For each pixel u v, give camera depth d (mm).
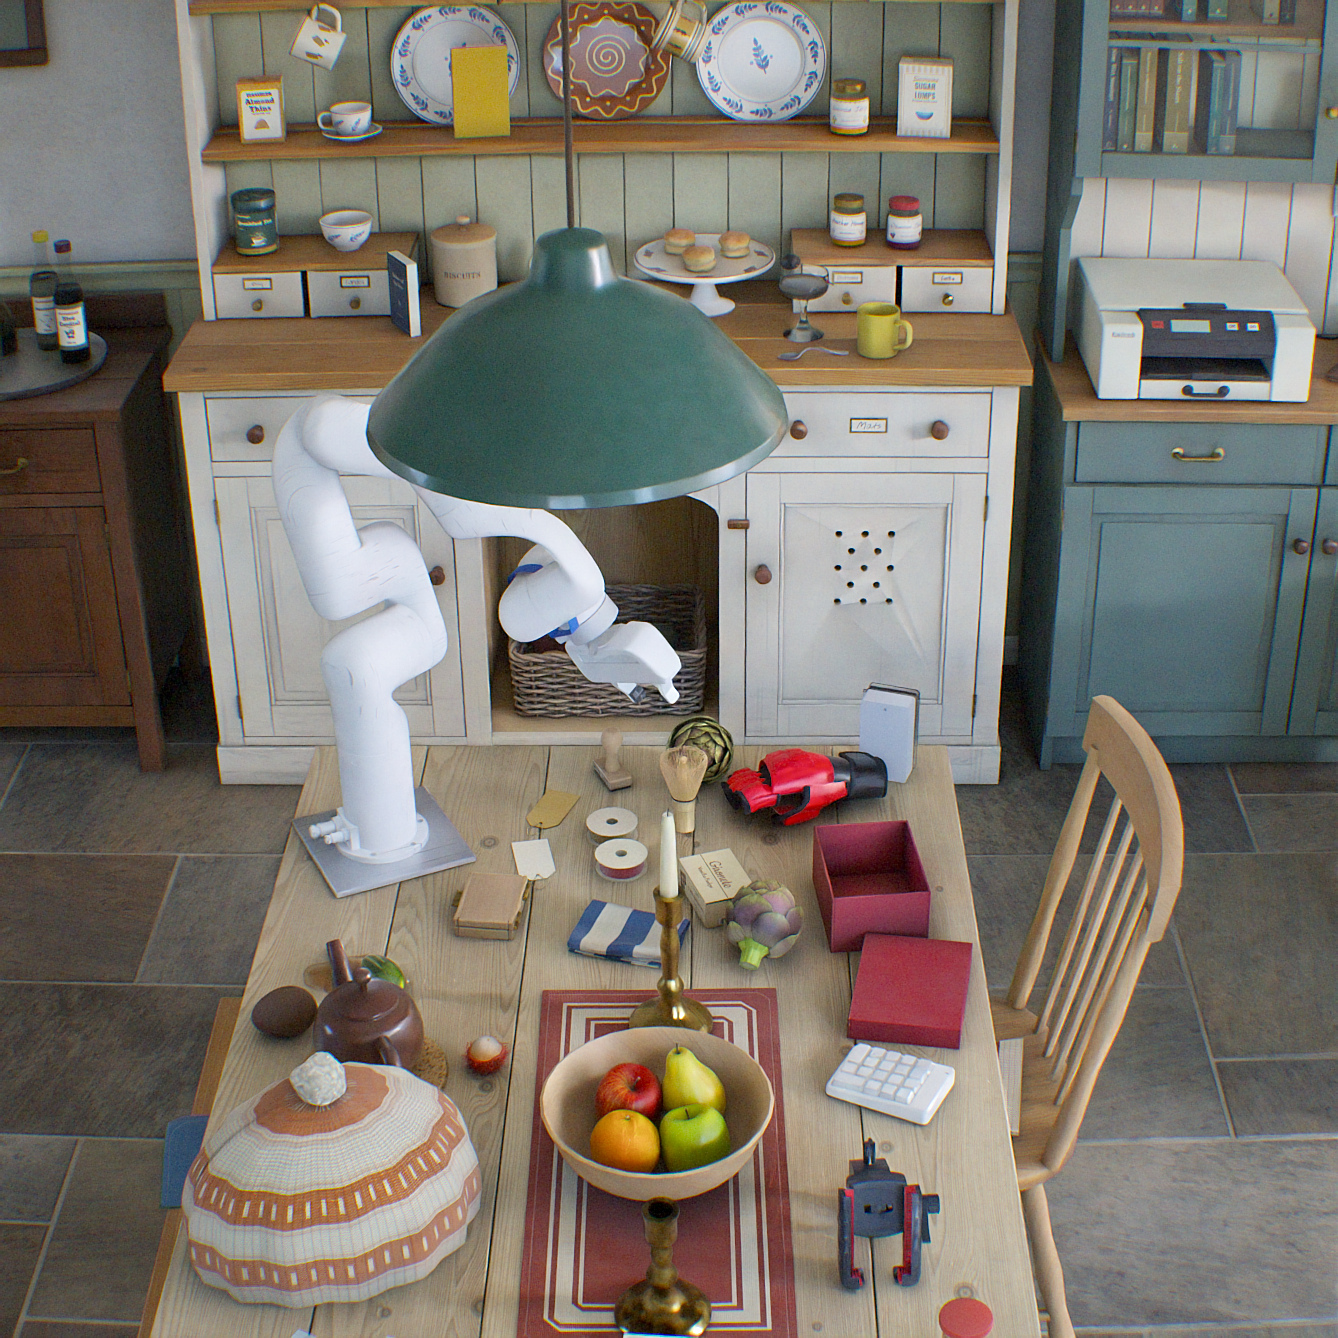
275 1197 2157
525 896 2810
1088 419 4122
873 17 4167
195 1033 3800
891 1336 2173
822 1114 2470
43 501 4238
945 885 2855
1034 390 4585
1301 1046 3736
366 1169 2182
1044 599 4456
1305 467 4173
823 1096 2497
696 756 3006
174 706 4777
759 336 4166
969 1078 2521
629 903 2828
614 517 4704
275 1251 2167
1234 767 4523
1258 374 4119
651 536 4725
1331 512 4202
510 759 3131
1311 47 3874
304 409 2720
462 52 4064
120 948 4014
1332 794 4434
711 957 2727
